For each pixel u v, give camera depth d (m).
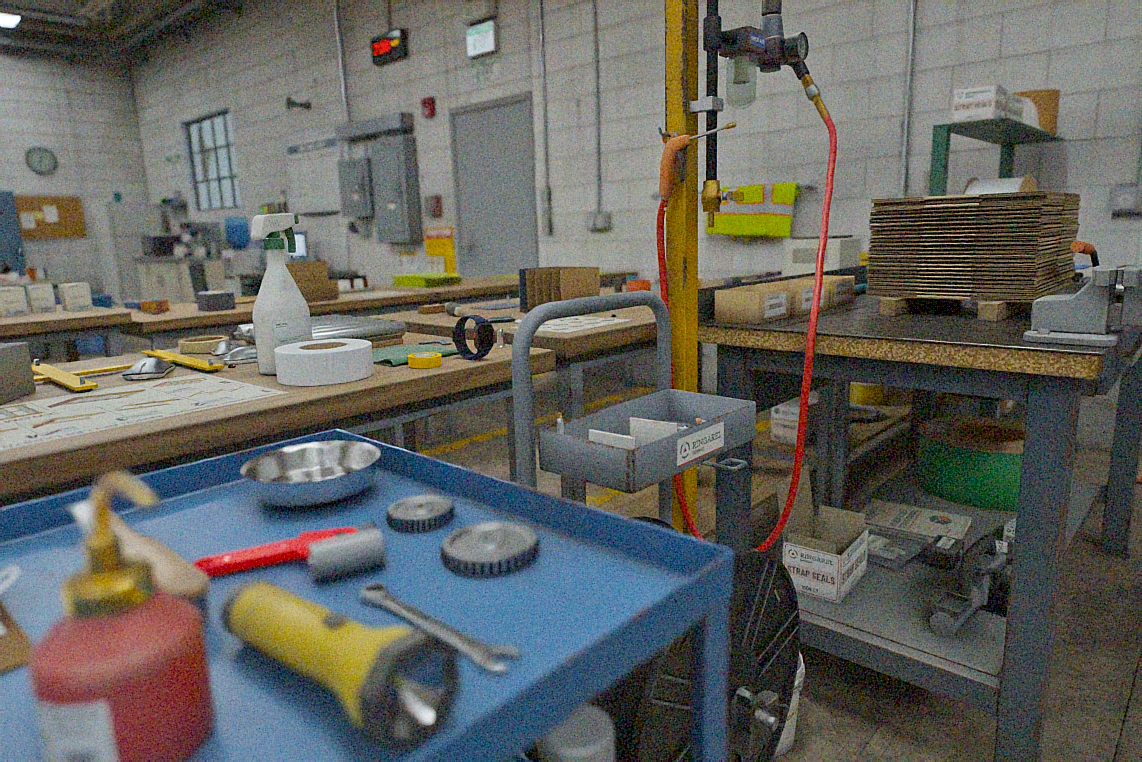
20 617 0.577
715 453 1.064
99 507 0.380
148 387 1.194
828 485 2.630
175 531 0.740
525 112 5.560
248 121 8.577
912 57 3.687
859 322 1.561
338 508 0.789
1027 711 1.339
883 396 3.526
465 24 5.833
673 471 0.987
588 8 4.992
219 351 1.459
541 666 0.491
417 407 1.259
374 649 0.414
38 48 9.663
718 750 0.599
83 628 0.385
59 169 10.292
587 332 1.536
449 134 6.189
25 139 9.972
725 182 4.512
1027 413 1.258
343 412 1.115
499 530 0.688
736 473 1.679
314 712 0.451
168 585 0.549
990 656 1.470
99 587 0.387
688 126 1.433
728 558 0.569
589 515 0.677
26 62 9.887
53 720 0.377
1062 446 1.231
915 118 3.725
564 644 0.516
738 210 4.379
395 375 1.234
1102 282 1.175
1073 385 1.206
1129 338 1.381
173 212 10.593
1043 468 1.255
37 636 0.548
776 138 4.242
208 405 1.049
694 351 1.539
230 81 8.714
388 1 6.443
